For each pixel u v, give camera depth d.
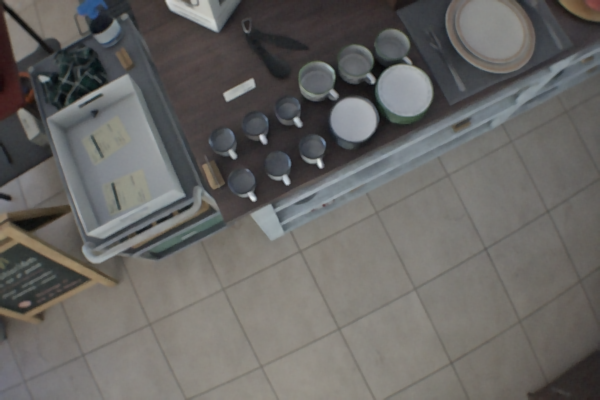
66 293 2.139
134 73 1.600
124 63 1.586
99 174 1.537
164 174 1.533
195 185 1.529
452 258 2.317
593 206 2.345
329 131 1.195
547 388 2.062
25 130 2.080
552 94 2.386
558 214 2.342
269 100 1.236
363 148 1.211
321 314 2.284
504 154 2.400
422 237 2.337
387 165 1.980
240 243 2.347
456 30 1.243
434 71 1.240
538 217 2.343
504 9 1.246
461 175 2.385
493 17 1.248
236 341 2.269
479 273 2.302
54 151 1.542
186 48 1.266
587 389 1.803
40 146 2.222
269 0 1.286
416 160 2.335
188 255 2.342
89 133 1.561
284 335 2.270
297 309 2.290
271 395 2.222
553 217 2.340
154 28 1.279
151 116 1.564
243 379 2.237
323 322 2.278
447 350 2.242
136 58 1.609
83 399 2.223
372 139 1.190
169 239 2.053
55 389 2.231
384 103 1.167
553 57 1.248
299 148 1.157
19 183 2.420
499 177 2.380
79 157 1.548
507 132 2.420
